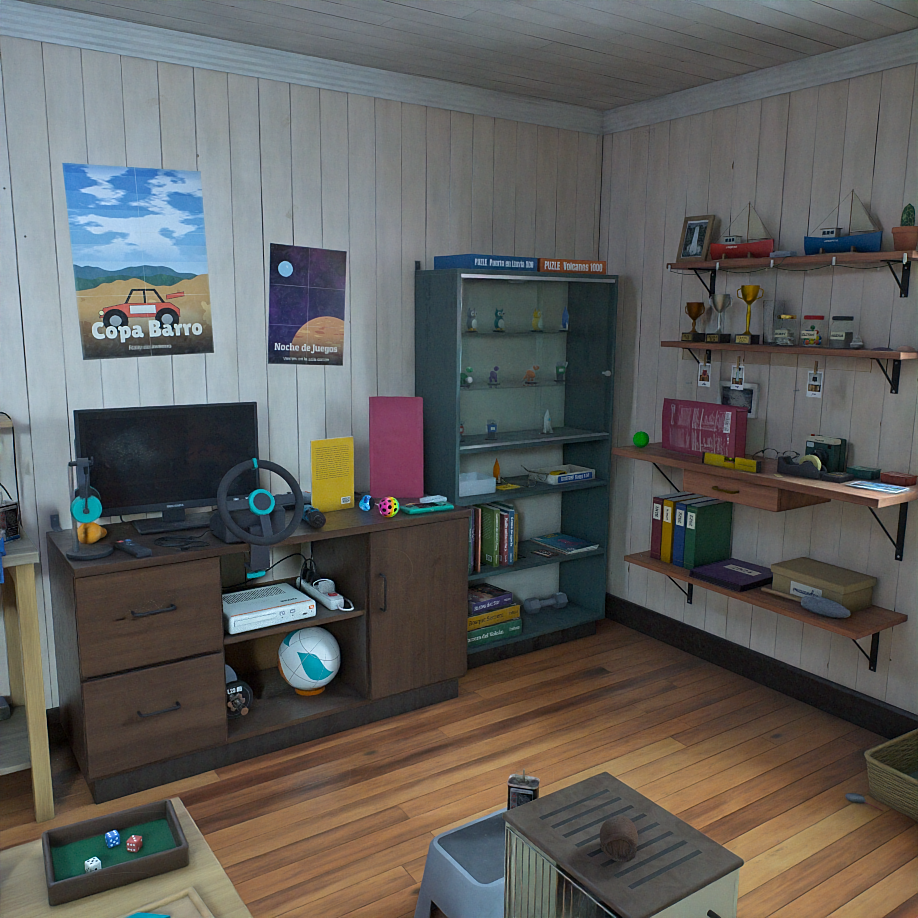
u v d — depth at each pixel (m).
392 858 2.212
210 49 2.711
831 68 2.799
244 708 2.667
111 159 2.628
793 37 2.639
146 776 2.507
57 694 2.777
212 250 2.844
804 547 3.078
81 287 2.633
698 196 3.326
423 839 2.292
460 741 2.814
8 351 2.549
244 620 2.609
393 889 2.093
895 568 2.802
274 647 3.139
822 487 2.633
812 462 2.785
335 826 2.346
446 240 3.352
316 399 3.139
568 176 3.648
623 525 3.836
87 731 2.360
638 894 1.428
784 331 2.932
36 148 2.510
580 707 3.063
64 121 2.540
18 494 2.587
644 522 3.727
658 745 2.800
